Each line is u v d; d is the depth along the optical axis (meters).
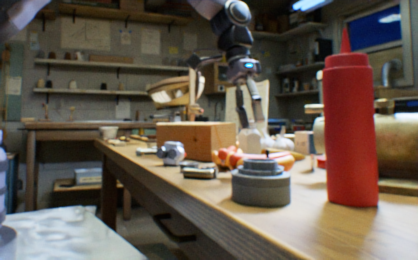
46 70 3.306
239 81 0.595
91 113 3.409
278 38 4.095
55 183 2.981
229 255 0.388
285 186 0.360
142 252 1.487
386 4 3.024
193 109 1.029
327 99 0.380
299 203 0.369
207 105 3.828
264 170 0.368
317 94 3.706
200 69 3.844
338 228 0.282
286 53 4.249
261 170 0.368
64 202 3.247
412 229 0.280
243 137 0.870
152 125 3.011
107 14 3.403
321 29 3.636
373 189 0.354
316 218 0.311
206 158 0.736
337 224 0.293
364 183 0.352
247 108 1.736
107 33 3.524
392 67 2.827
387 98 2.484
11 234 0.540
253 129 0.870
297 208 0.347
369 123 0.359
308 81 3.849
